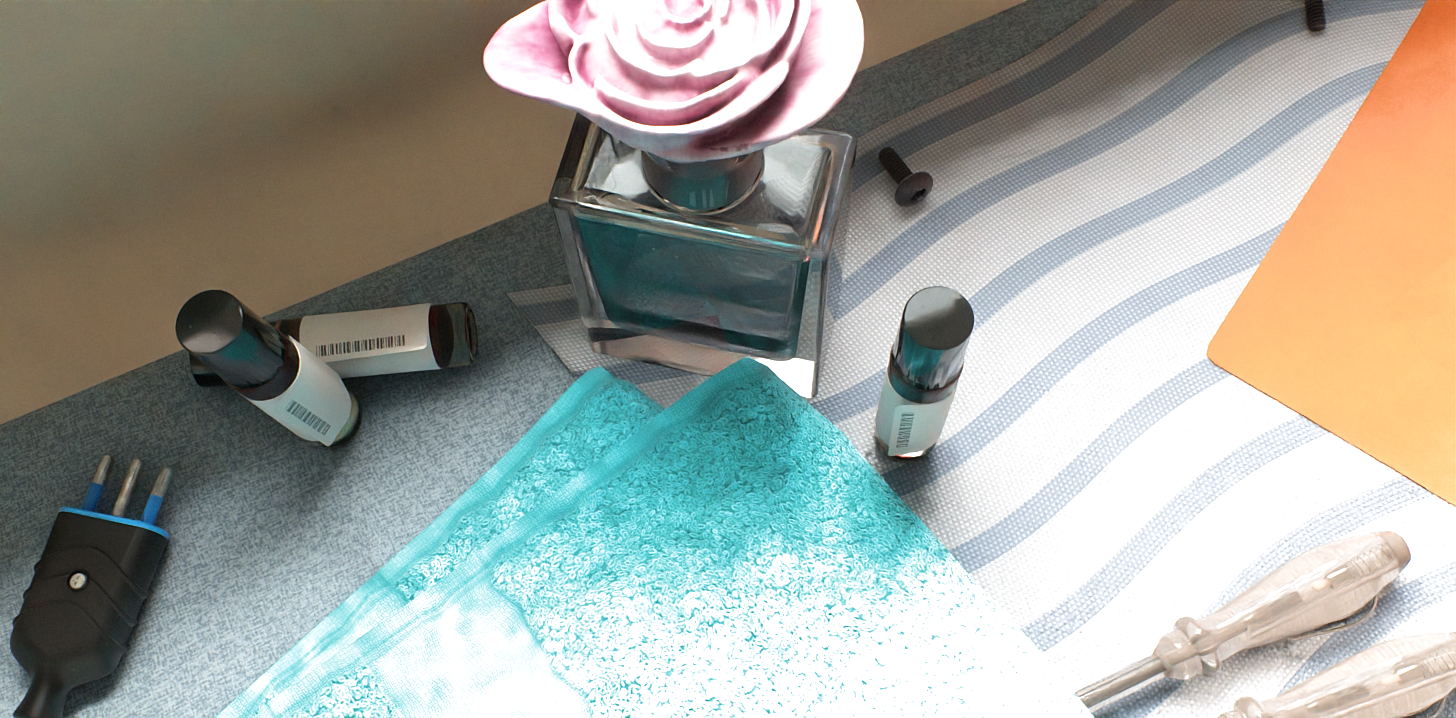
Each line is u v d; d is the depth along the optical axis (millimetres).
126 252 497
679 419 416
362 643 403
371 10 445
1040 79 483
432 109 502
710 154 309
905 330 358
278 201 510
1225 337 446
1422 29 485
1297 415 436
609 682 380
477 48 483
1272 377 440
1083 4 495
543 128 542
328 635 412
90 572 412
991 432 435
